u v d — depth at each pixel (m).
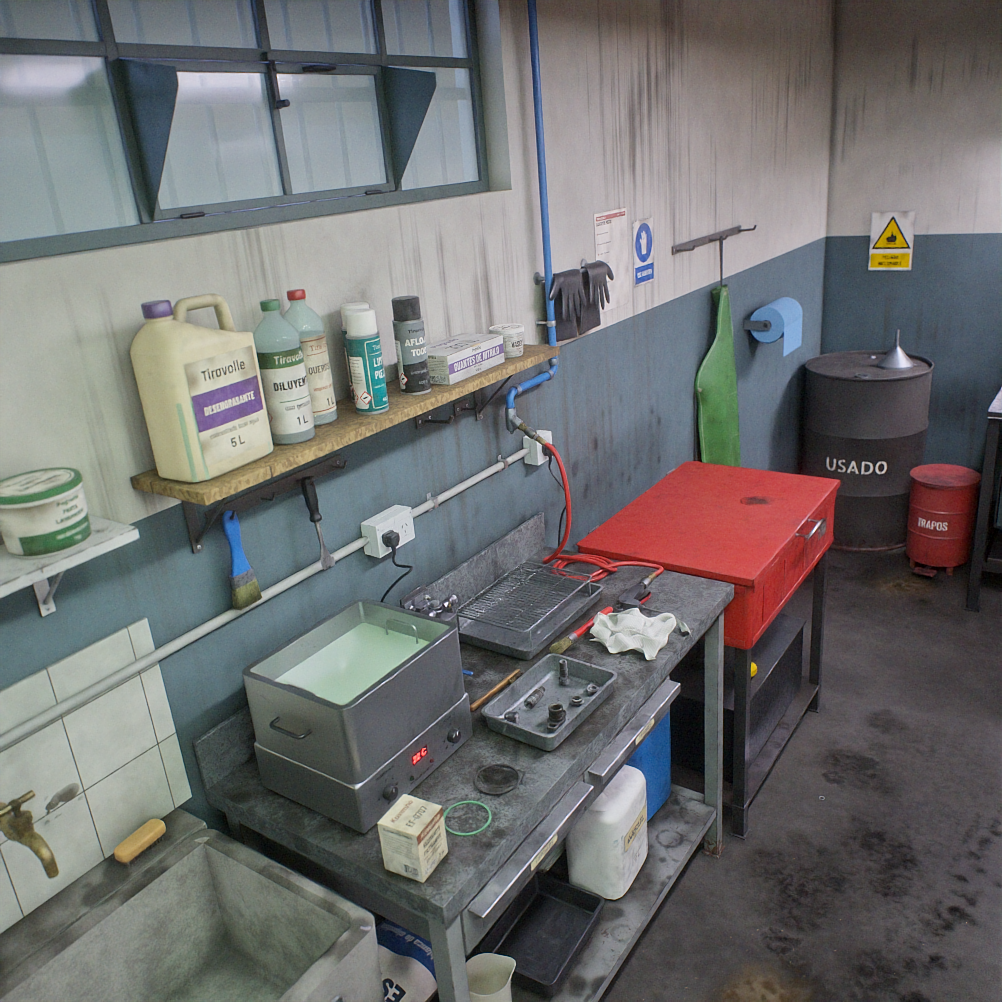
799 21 3.879
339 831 1.627
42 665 1.467
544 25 2.354
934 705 3.264
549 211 2.498
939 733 3.115
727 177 3.481
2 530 1.311
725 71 3.326
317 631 1.788
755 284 3.897
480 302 2.298
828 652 3.648
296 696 1.566
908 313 4.533
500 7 2.194
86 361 1.455
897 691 3.362
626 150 2.803
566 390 2.713
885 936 2.363
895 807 2.800
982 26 3.963
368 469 2.042
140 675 1.614
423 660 1.663
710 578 2.470
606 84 2.650
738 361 3.862
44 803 1.496
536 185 2.428
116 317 1.487
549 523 2.743
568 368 2.704
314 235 1.812
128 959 1.542
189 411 1.441
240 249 1.669
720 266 3.409
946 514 4.049
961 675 3.424
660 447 3.329
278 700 1.603
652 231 3.021
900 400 4.187
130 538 1.396
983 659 3.511
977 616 3.811
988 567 3.878
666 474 3.188
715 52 3.232
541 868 2.406
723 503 2.892
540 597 2.256
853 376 4.277
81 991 1.474
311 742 1.589
